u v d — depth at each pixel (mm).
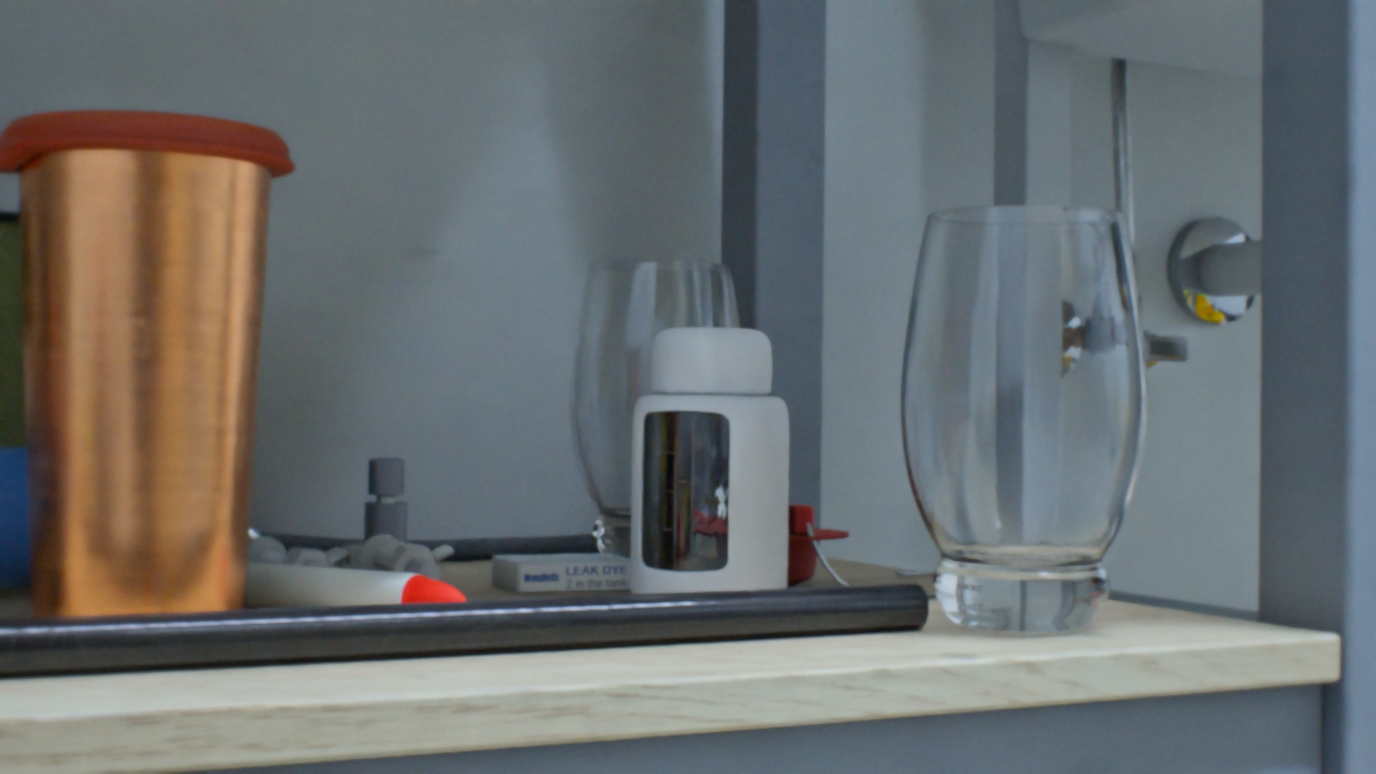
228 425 555
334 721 441
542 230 1019
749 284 977
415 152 985
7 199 889
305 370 957
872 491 1117
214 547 552
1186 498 1231
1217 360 1245
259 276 569
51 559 542
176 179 538
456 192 996
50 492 542
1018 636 581
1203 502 1238
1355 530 595
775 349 976
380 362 975
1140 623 621
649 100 1049
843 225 1108
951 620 625
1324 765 602
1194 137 1237
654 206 1050
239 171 554
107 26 911
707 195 1066
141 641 473
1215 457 1243
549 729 467
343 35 967
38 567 547
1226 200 1250
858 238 1113
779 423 670
